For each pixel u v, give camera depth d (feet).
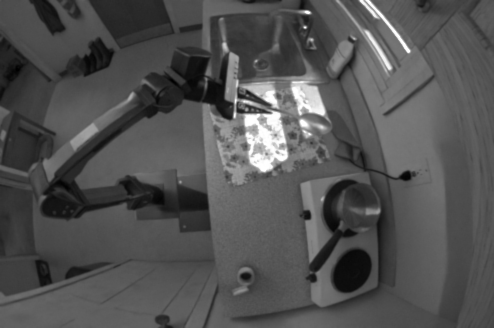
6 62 5.800
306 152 2.007
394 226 1.520
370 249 1.523
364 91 1.854
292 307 1.621
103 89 5.781
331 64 2.104
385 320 1.000
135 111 0.876
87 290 1.993
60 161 0.637
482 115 0.181
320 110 2.138
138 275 3.167
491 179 0.168
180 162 5.073
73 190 0.843
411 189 1.307
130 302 1.951
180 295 2.401
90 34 4.814
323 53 2.380
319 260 1.212
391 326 0.876
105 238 4.541
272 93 2.181
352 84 1.991
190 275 3.333
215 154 2.012
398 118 1.394
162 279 3.052
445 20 0.186
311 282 1.547
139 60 6.049
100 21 4.454
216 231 1.829
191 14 5.544
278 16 2.596
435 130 0.957
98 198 1.040
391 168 1.597
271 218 1.857
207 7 2.688
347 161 1.989
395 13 0.371
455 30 0.170
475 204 0.223
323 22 2.202
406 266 1.259
